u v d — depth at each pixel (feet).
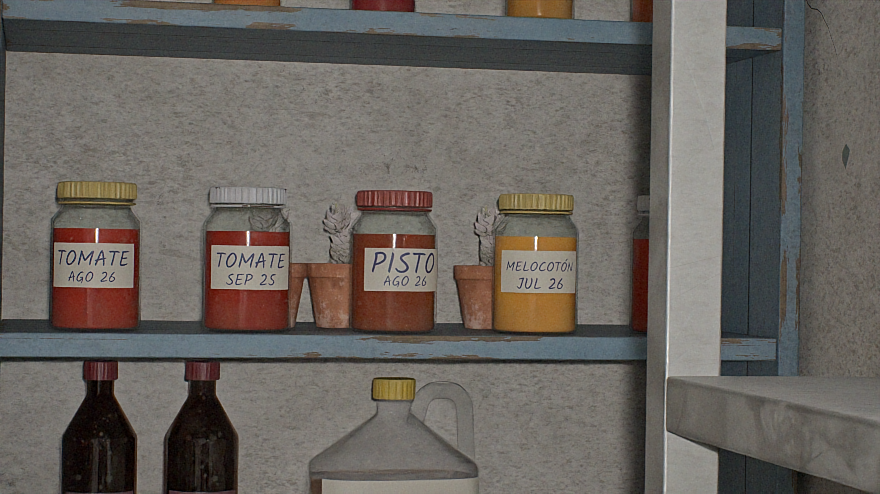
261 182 6.634
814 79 6.068
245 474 6.626
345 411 6.699
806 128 6.125
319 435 6.680
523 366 6.832
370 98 6.713
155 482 6.561
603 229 6.893
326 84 6.679
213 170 6.599
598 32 5.861
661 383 3.089
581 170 6.876
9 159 6.454
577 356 5.850
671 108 3.077
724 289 6.450
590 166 6.883
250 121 6.624
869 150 5.663
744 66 6.304
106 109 6.522
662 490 3.079
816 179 6.043
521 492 6.834
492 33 5.791
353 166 6.702
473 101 6.791
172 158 6.569
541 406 6.848
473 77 6.792
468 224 6.788
